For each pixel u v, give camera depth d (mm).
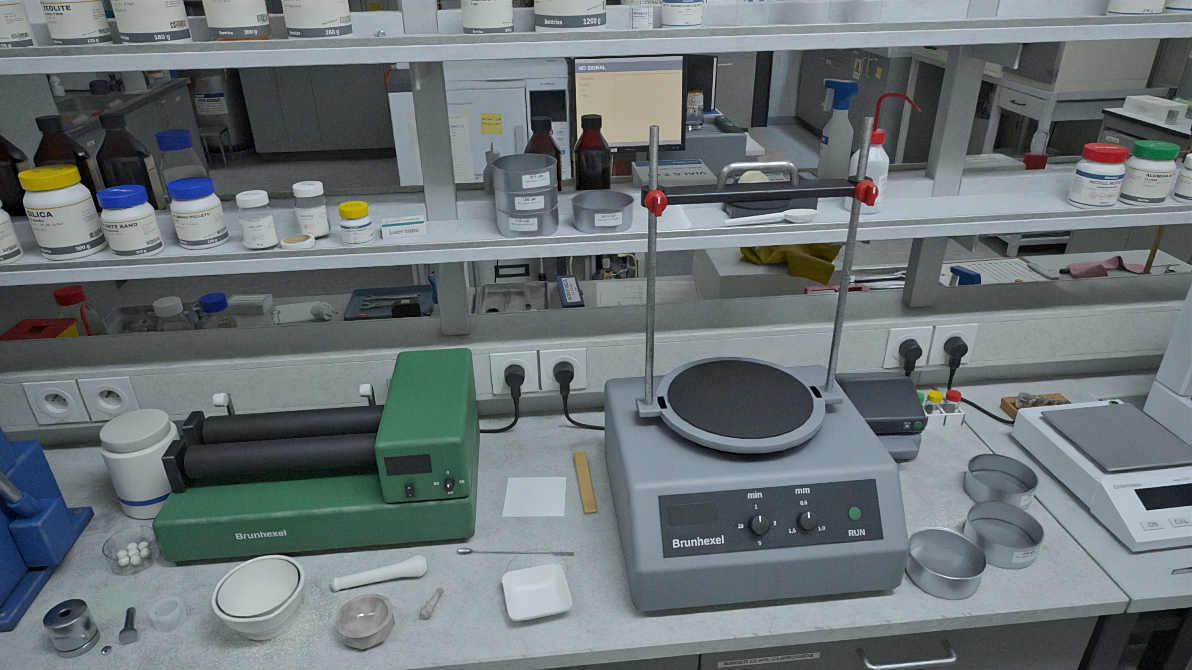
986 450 1373
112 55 1020
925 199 1371
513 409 1507
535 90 2773
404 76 2846
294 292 4220
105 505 1279
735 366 1226
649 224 1005
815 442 1100
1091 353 1519
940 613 1050
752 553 1018
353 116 6489
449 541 1190
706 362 1238
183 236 1198
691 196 976
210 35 1072
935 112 5776
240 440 1222
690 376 1201
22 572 1103
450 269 1358
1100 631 1163
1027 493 1208
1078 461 1232
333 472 1202
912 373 1562
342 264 1186
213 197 1204
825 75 6749
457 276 1365
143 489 1218
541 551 1167
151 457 1204
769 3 1205
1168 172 1285
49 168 1165
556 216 1241
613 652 1012
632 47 1080
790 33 1094
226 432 1215
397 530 1153
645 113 2793
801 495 1034
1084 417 1311
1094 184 1286
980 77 1293
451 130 2809
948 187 1380
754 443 1047
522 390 1423
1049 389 1548
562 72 2754
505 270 3317
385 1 6459
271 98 6358
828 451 1081
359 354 1361
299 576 1069
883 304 1507
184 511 1126
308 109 6427
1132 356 1599
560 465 1354
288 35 1080
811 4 1212
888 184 1366
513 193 1187
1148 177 1294
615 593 1091
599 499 1272
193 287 4303
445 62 2856
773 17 1215
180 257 1156
